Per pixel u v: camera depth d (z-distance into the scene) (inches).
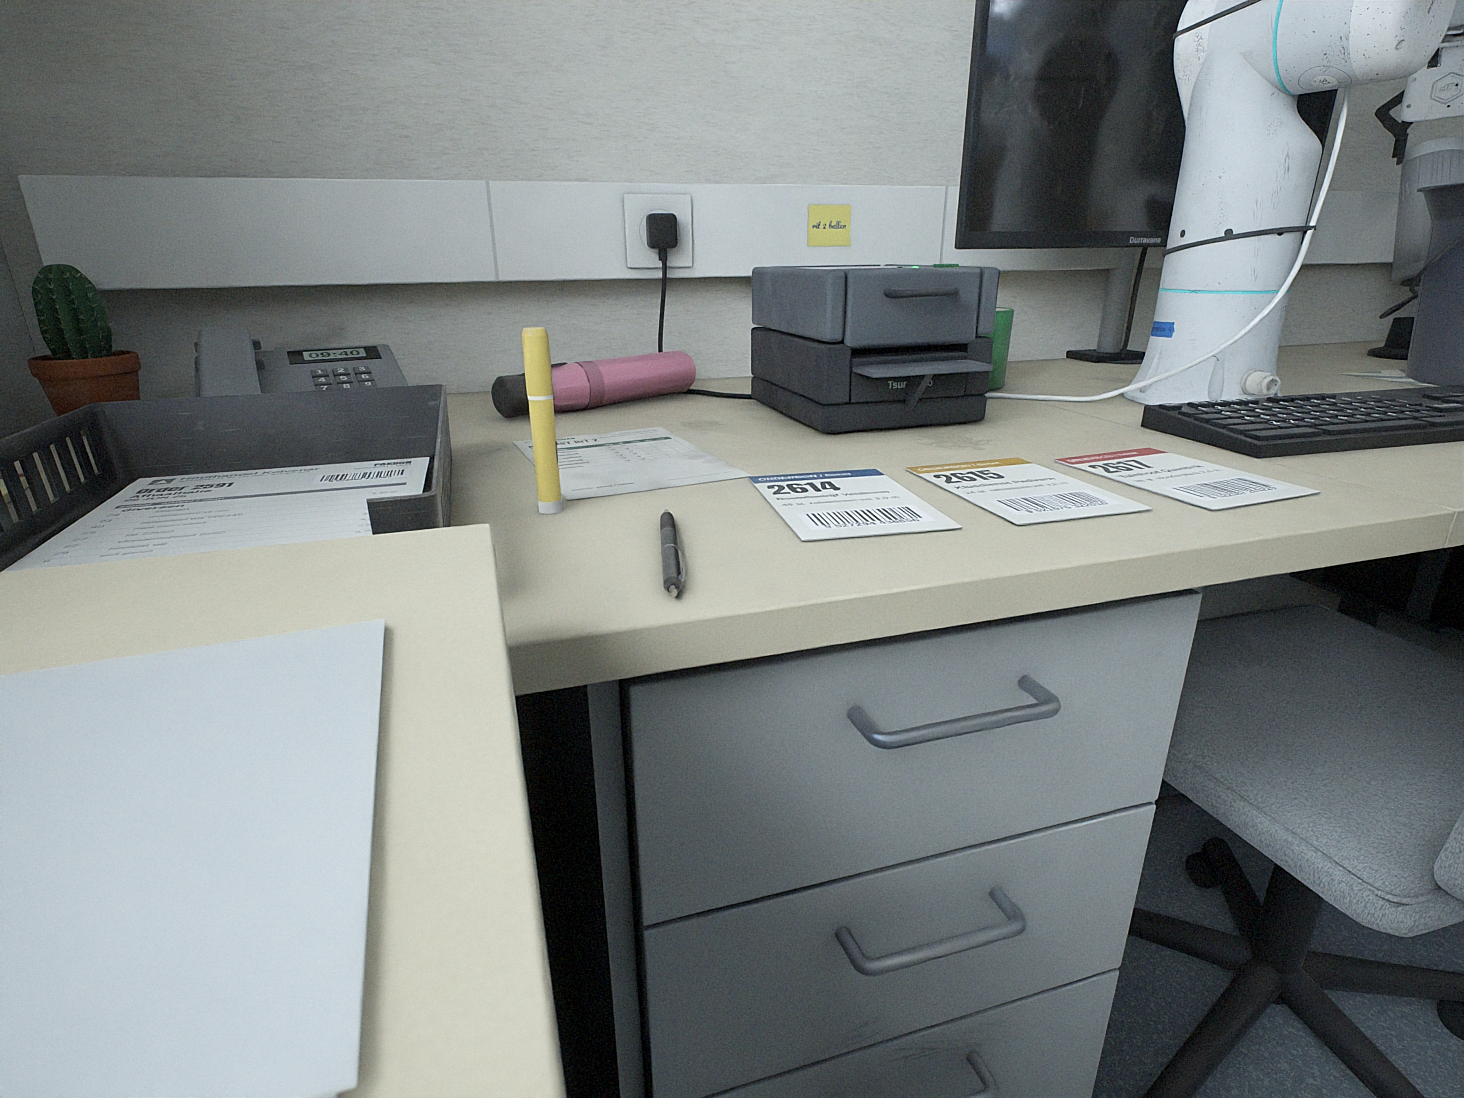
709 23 38.32
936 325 29.70
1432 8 27.40
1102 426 31.21
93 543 18.64
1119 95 37.13
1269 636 37.80
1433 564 44.37
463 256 36.80
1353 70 28.56
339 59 34.56
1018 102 35.81
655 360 36.73
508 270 37.56
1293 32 28.92
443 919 5.44
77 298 30.31
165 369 36.51
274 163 35.12
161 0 32.21
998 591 17.36
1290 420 28.15
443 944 5.25
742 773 18.50
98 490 23.05
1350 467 25.12
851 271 28.14
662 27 37.79
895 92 41.99
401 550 12.21
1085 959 24.96
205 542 18.62
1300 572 52.03
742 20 38.70
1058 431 30.45
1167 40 36.91
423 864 5.93
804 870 20.12
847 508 21.41
